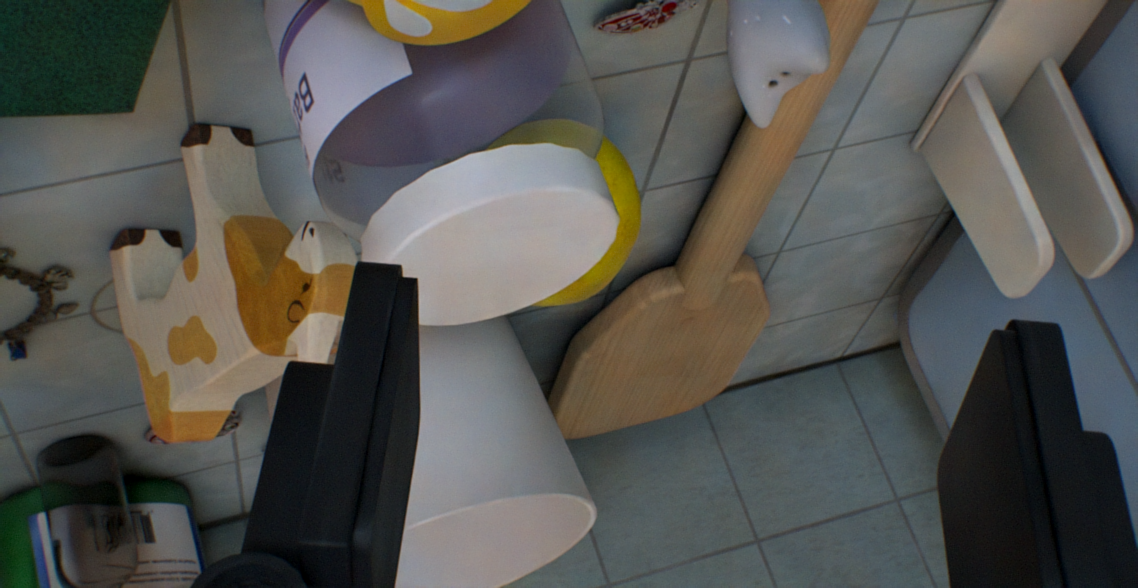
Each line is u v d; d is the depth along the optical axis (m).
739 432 1.014
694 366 0.896
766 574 0.970
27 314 0.641
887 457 1.022
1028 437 0.164
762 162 0.683
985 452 0.175
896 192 0.828
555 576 0.949
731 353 0.897
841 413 1.032
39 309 0.636
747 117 0.677
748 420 1.019
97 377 0.711
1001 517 0.167
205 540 0.927
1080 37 0.723
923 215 0.869
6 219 0.575
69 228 0.594
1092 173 0.711
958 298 0.887
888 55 0.690
